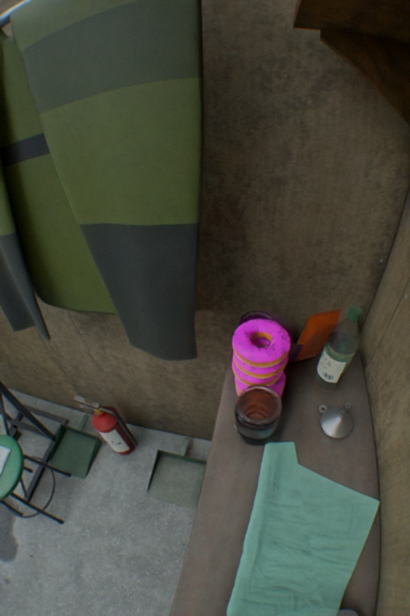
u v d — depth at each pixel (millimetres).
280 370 491
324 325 519
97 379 1161
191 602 305
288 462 476
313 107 373
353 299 613
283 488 439
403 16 128
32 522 1014
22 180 443
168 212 389
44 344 1076
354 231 505
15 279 559
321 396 578
